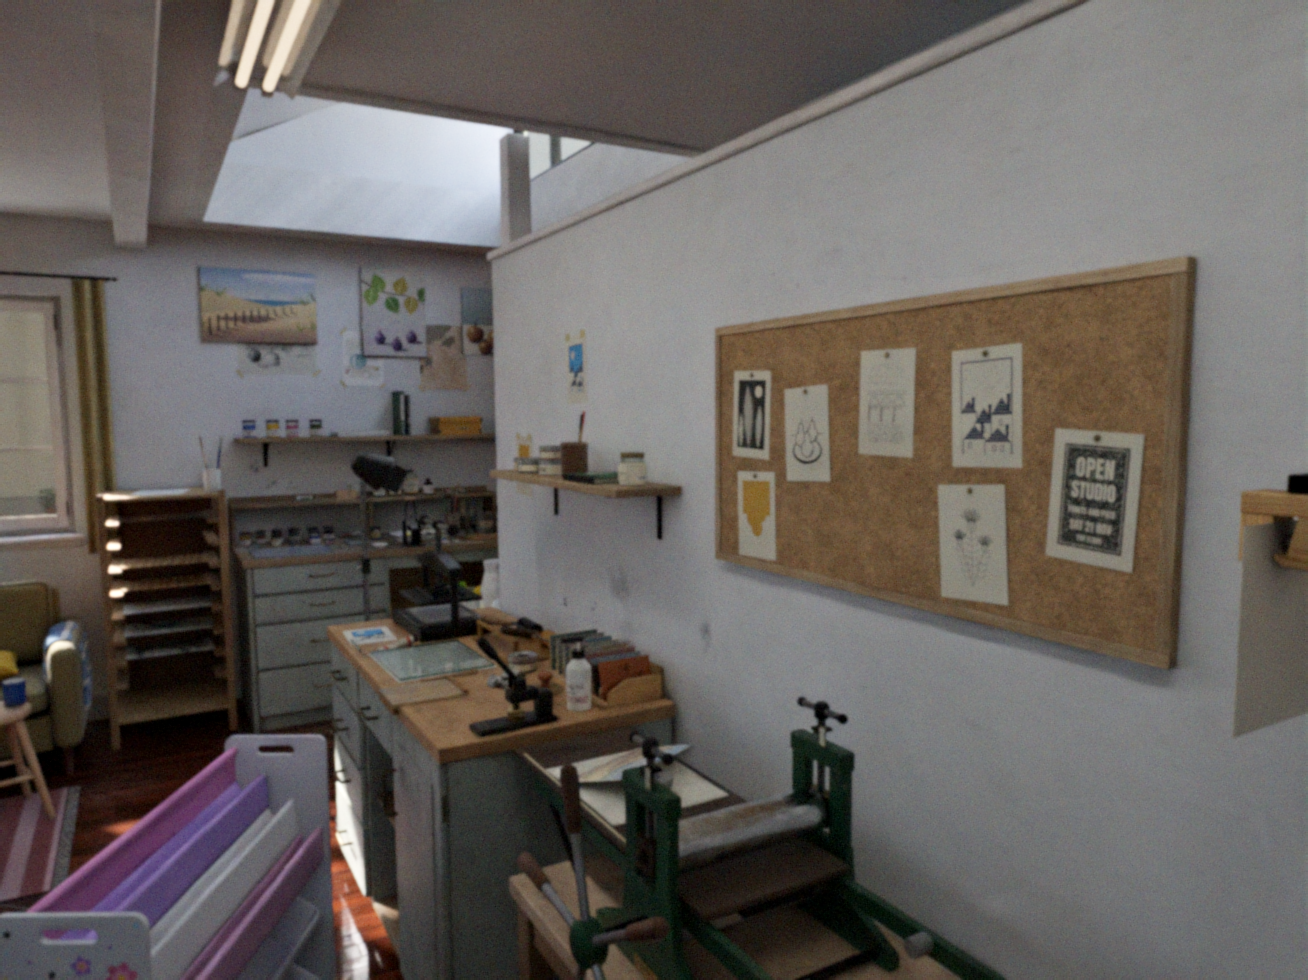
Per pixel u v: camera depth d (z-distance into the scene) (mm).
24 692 3683
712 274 2110
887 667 1676
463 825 2068
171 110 3006
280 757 2374
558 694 2390
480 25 2366
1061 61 1304
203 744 4460
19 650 4324
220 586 4580
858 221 1682
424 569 3276
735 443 2031
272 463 5190
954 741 1545
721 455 2085
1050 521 1336
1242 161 1101
